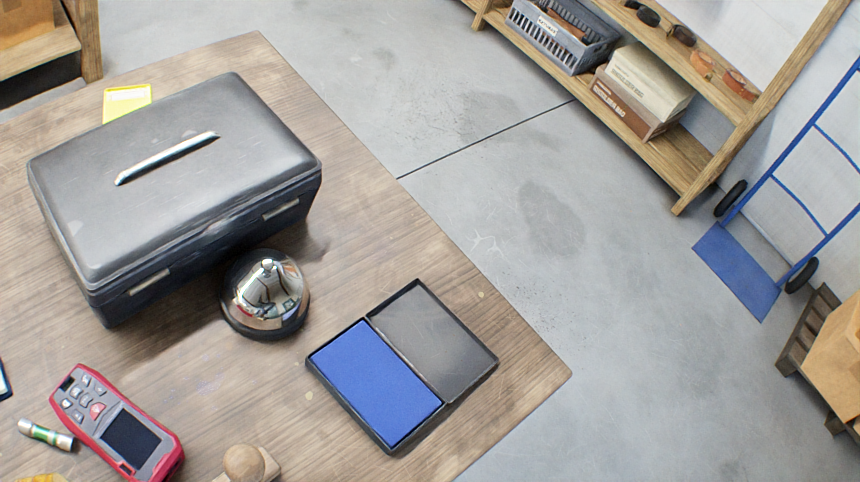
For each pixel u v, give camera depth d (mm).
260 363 502
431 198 1947
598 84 2384
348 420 496
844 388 1746
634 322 1889
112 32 1993
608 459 1565
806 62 1938
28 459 378
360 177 662
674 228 2233
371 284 584
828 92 1953
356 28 2397
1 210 495
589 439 1589
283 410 483
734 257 2240
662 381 1780
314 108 706
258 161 526
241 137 537
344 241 605
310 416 488
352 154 679
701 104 2418
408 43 2431
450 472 493
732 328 2011
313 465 463
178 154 503
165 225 458
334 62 2222
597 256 2014
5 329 432
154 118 519
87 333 461
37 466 378
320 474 460
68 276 485
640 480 1550
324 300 558
